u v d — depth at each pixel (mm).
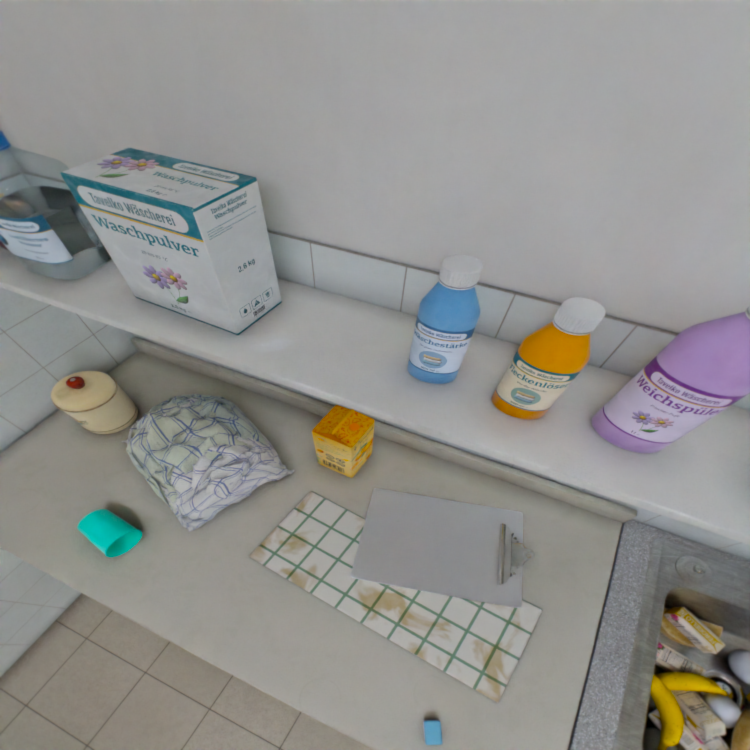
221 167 619
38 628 1484
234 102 526
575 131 409
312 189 588
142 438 915
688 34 323
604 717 726
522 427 556
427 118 453
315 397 1105
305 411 1148
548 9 344
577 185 448
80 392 969
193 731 1346
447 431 550
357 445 890
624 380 614
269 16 430
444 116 445
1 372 961
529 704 738
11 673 1435
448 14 373
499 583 860
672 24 322
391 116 466
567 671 771
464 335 506
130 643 1505
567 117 402
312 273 720
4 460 1032
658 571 888
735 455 534
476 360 634
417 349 553
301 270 725
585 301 416
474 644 796
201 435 900
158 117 589
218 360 640
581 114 395
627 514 918
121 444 1069
